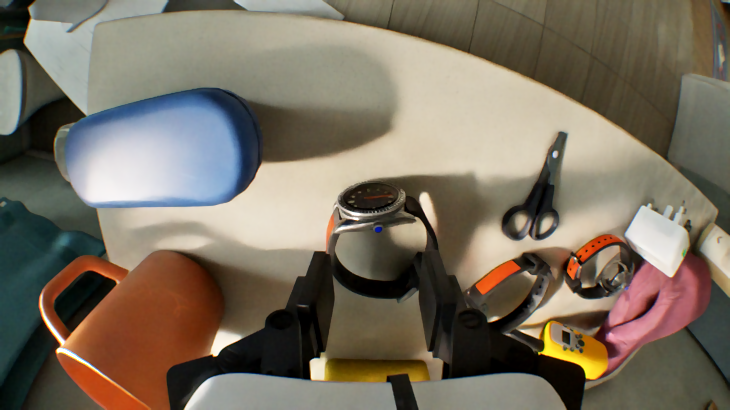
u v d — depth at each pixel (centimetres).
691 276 16.5
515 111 17.0
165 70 14.6
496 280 20.0
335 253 19.3
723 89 53.8
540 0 80.2
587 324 28.1
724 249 18.4
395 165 18.2
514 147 18.1
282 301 22.3
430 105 16.8
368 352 25.6
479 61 15.7
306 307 9.4
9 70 33.4
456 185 19.0
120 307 12.4
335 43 15.0
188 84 15.2
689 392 27.4
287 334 8.3
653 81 91.1
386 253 20.8
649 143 105.8
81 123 10.4
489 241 21.0
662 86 91.7
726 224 61.0
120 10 18.7
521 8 82.2
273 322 9.1
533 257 20.9
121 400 12.3
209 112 11.0
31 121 79.3
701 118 76.9
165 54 14.2
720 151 64.6
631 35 82.1
